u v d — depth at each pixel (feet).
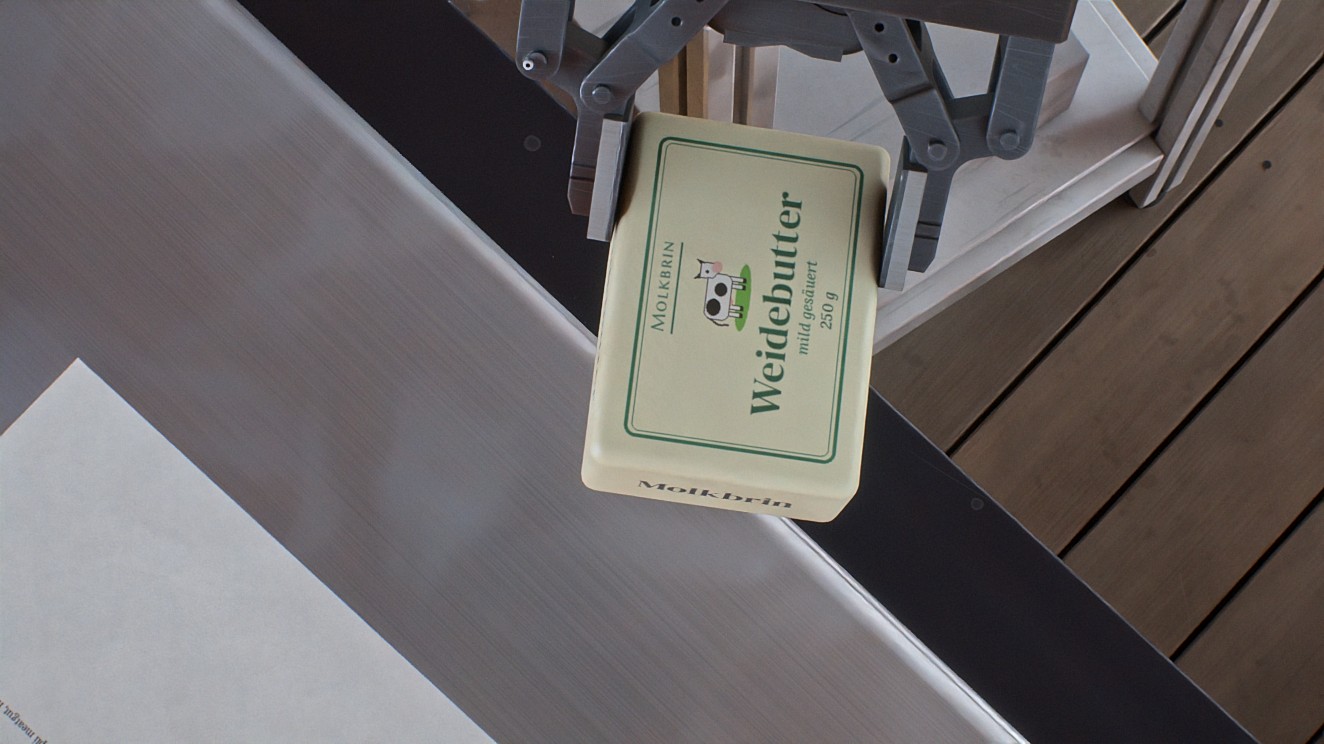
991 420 6.255
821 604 2.711
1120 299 6.334
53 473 2.754
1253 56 6.501
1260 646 6.102
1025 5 1.868
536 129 3.218
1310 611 6.123
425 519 2.738
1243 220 6.386
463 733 2.677
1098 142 5.922
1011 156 2.183
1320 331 6.308
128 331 2.796
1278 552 6.161
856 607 2.719
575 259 3.172
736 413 2.210
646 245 2.241
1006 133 2.168
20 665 2.699
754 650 2.698
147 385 2.780
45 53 2.883
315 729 2.679
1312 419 6.249
